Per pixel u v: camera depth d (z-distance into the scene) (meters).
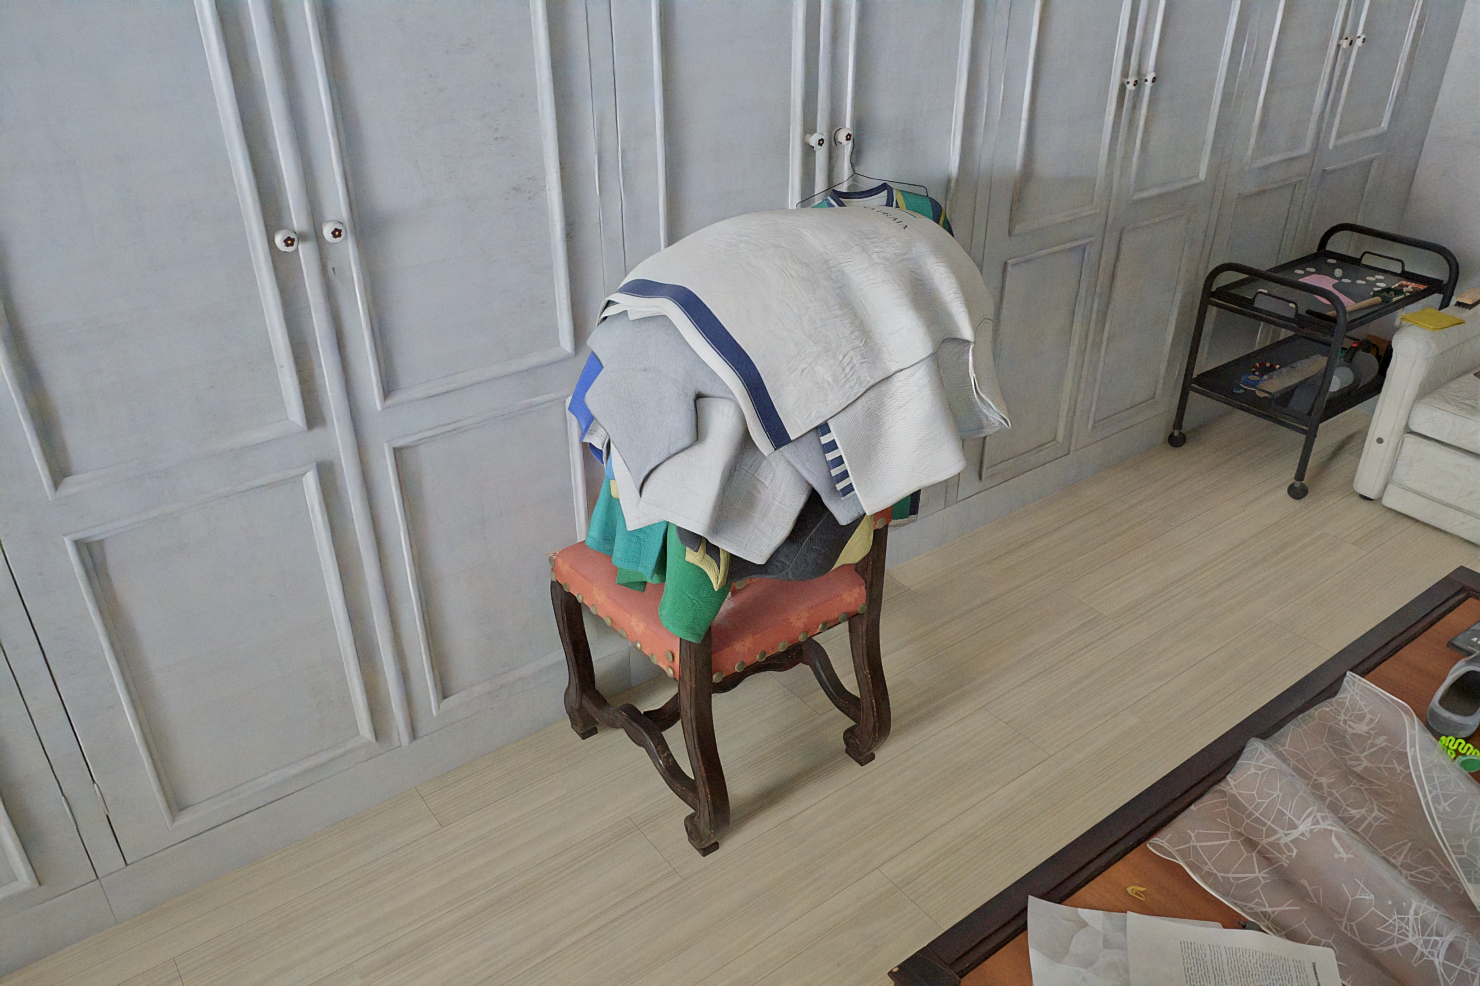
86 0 1.431
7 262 1.494
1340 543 3.051
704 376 1.522
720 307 1.517
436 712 2.219
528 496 2.159
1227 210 3.237
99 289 1.572
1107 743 2.384
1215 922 1.612
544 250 1.966
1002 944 1.582
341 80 1.652
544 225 1.947
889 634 2.713
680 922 1.996
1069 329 3.006
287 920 2.004
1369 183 3.670
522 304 1.983
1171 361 3.389
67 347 1.578
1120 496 3.274
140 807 1.932
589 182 1.966
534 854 2.131
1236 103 3.049
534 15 1.781
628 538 1.697
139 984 1.893
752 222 1.636
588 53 1.873
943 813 2.215
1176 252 3.166
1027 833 2.170
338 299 1.781
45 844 1.855
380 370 1.863
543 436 2.124
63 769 1.822
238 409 1.757
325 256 1.742
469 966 1.920
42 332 1.552
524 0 1.768
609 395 1.556
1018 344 2.898
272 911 2.021
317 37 1.597
